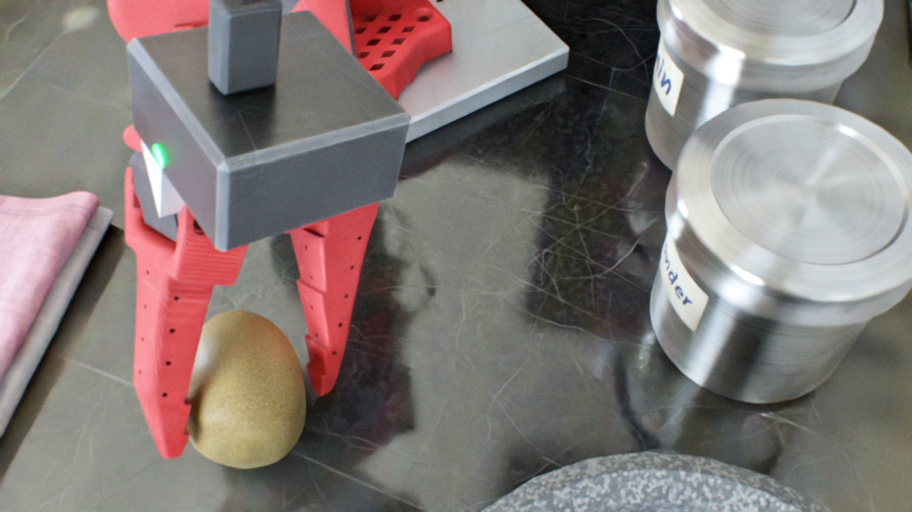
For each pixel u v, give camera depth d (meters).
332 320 0.277
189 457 0.295
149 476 0.291
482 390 0.307
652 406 0.302
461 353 0.316
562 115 0.384
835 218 0.249
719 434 0.295
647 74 0.398
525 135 0.378
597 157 0.369
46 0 0.439
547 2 0.429
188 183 0.162
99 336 0.324
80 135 0.384
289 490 0.287
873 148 0.264
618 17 0.421
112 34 0.423
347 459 0.293
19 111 0.393
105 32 0.424
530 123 0.382
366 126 0.163
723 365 0.285
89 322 0.327
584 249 0.341
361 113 0.165
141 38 0.165
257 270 0.339
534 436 0.296
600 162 0.368
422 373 0.311
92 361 0.318
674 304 0.287
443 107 0.371
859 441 0.293
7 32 0.425
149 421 0.254
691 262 0.256
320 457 0.294
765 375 0.281
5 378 0.303
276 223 0.165
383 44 0.367
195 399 0.260
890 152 0.263
